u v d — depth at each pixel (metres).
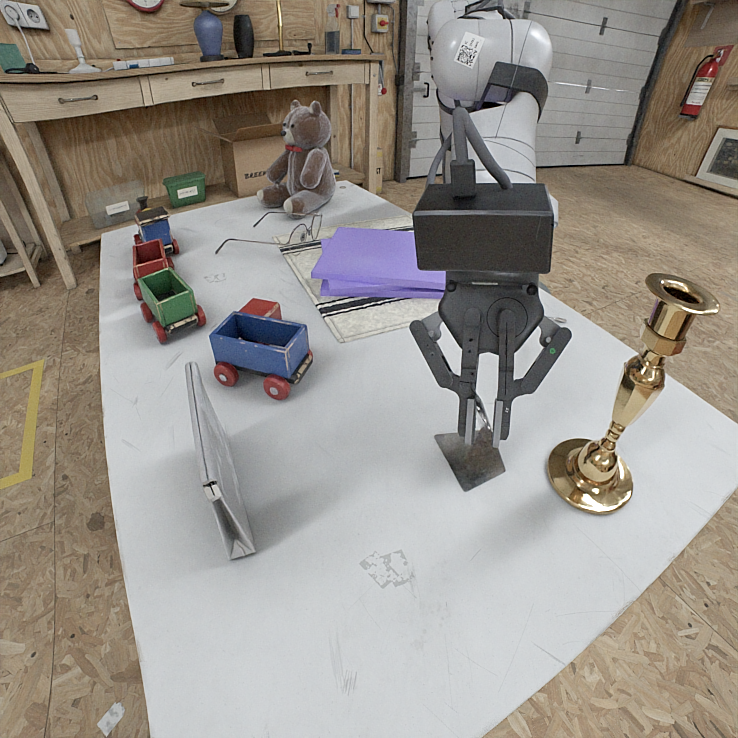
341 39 2.218
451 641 0.250
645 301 1.731
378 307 0.553
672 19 3.327
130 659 0.667
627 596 0.265
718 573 0.792
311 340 0.501
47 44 1.597
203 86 1.593
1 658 0.656
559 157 3.630
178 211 1.948
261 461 0.364
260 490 0.341
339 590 0.278
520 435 0.390
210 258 0.678
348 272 0.568
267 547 0.302
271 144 1.984
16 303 1.687
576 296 1.730
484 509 0.329
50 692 0.620
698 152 3.655
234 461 0.363
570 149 3.640
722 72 3.296
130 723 0.592
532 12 2.617
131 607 0.256
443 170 0.833
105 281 0.627
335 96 2.350
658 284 0.237
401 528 0.317
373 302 0.563
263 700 0.219
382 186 2.867
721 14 3.204
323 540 0.308
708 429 0.391
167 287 0.537
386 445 0.381
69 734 0.581
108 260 0.691
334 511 0.328
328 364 0.467
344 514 0.326
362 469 0.360
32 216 1.926
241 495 0.328
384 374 0.456
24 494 0.926
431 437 0.389
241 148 1.921
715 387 1.284
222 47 1.947
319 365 0.466
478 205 0.191
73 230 1.844
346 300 0.566
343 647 0.247
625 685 0.642
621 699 0.626
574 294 1.743
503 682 0.228
